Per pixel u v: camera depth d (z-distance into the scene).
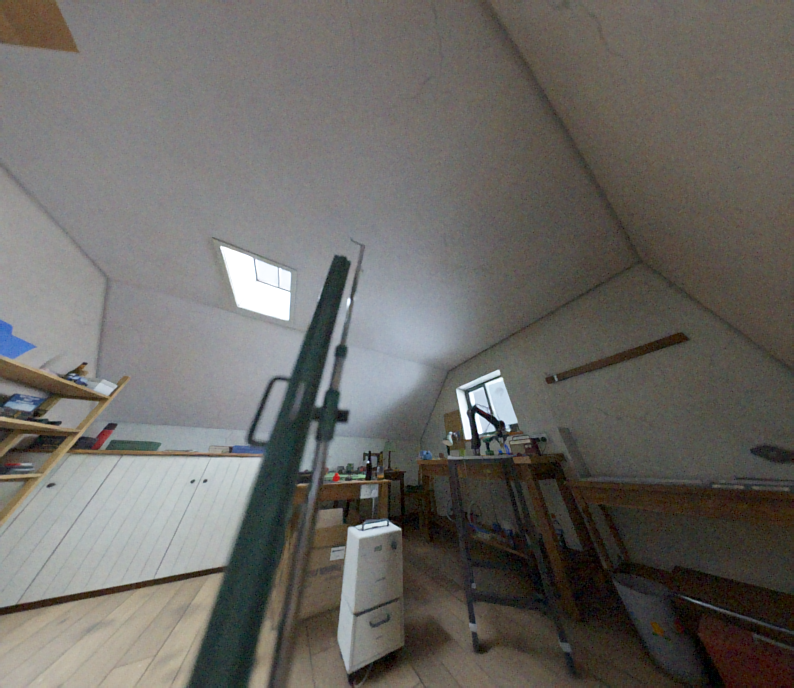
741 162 0.439
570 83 0.673
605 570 1.322
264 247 1.461
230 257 1.588
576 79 0.637
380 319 2.239
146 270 1.603
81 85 0.792
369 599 0.893
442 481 2.942
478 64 0.780
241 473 1.887
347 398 2.893
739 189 0.491
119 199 1.158
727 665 0.658
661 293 1.442
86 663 0.814
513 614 1.090
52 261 1.296
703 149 0.487
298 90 0.830
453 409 3.156
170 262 1.545
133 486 1.516
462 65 0.782
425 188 1.159
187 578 1.442
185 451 1.881
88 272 1.512
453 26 0.706
